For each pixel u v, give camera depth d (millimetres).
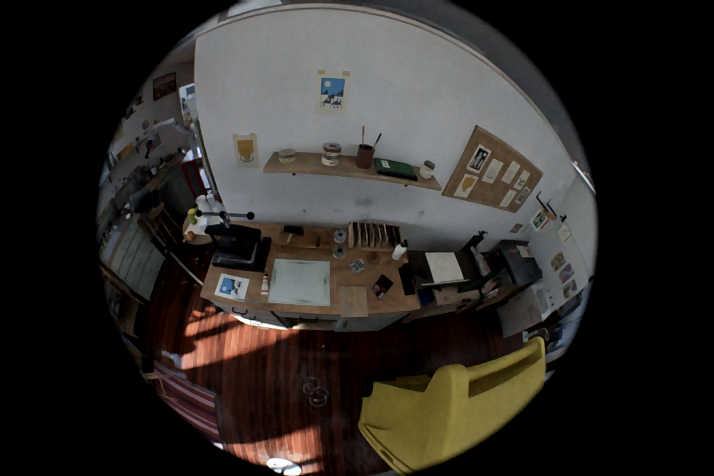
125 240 816
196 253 1802
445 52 426
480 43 543
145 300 1115
